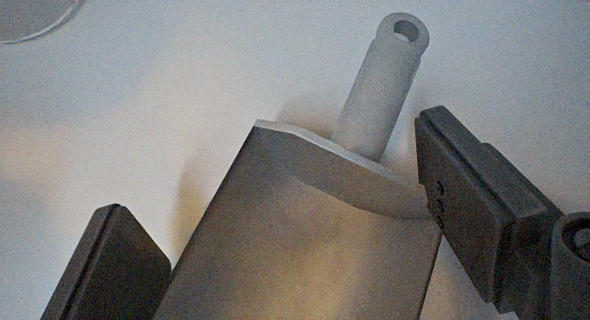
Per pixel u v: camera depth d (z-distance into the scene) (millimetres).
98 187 134
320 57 135
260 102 135
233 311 111
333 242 124
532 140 131
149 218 133
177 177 134
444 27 135
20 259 133
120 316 80
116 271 83
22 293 133
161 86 136
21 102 138
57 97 137
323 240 124
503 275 66
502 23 134
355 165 97
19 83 138
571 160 130
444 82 134
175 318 95
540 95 132
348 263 119
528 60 133
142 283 92
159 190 134
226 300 110
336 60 135
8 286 133
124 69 137
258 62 136
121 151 135
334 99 134
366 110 113
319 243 123
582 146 131
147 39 138
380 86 115
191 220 133
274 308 114
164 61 137
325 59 135
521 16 134
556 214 62
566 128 131
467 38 134
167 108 136
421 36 125
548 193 130
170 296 88
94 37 138
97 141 136
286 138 102
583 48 133
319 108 134
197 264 98
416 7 136
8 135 137
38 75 138
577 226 55
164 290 88
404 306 96
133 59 137
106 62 138
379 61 118
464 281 128
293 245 122
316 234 124
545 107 132
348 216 128
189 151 134
